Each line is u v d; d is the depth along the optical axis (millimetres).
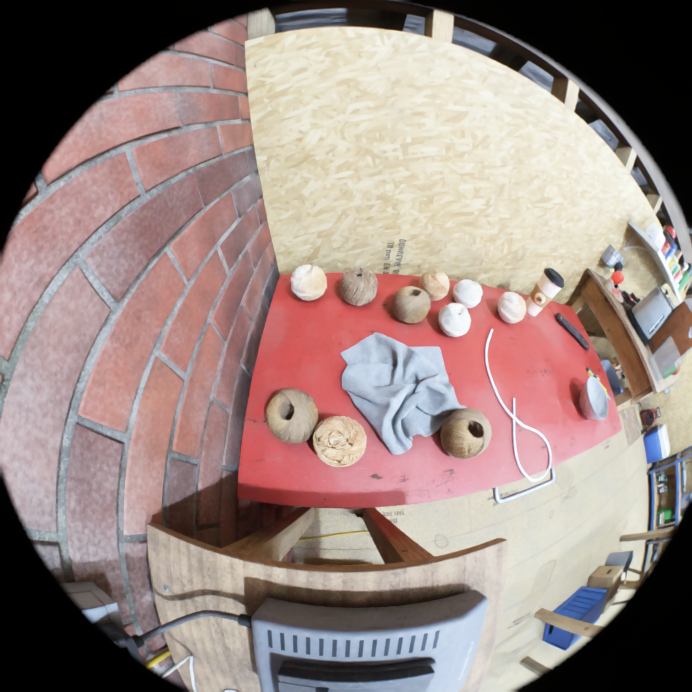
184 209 192
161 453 188
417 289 463
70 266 61
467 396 414
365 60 134
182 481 217
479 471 336
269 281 600
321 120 279
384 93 214
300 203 479
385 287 567
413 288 464
